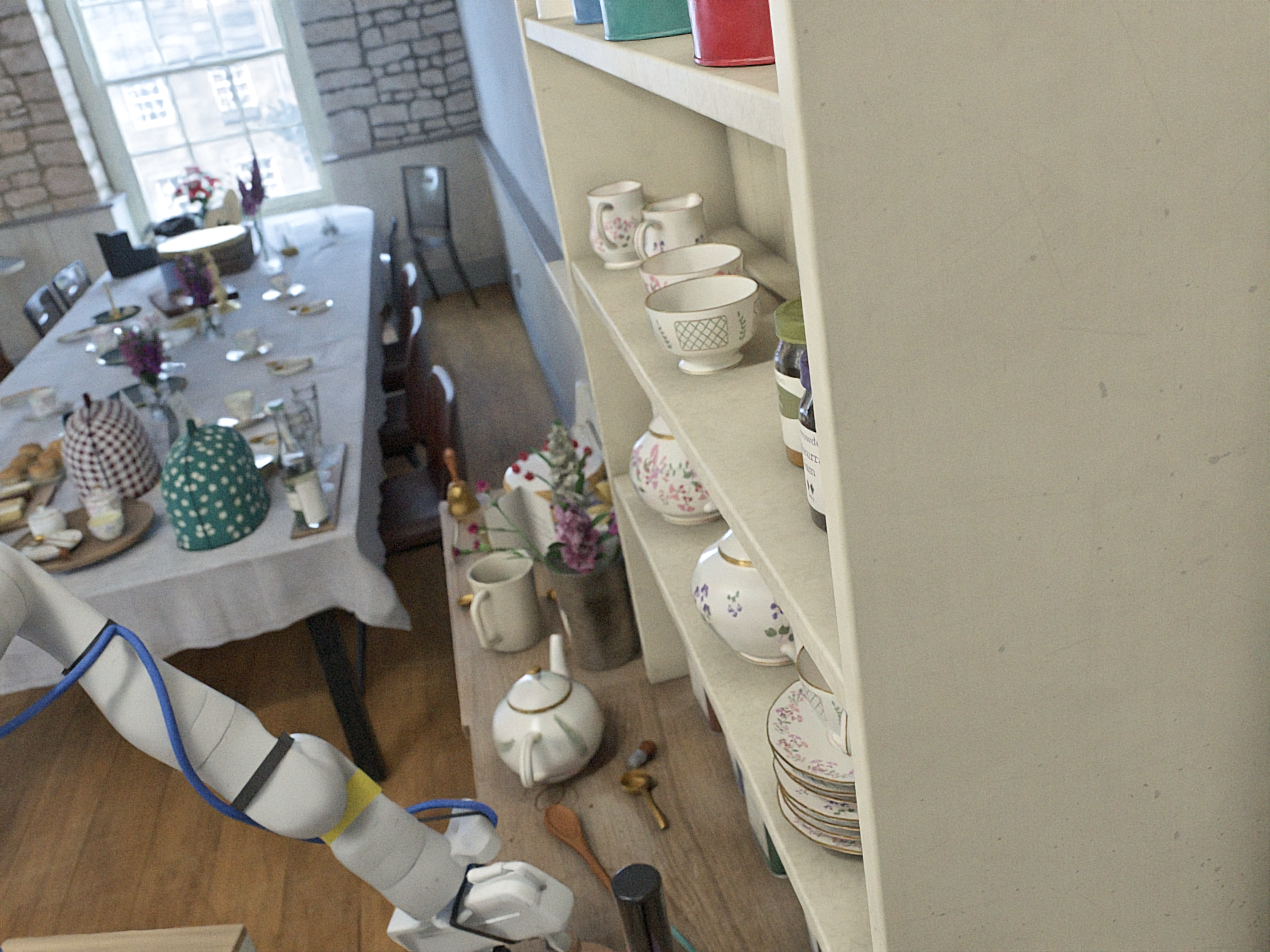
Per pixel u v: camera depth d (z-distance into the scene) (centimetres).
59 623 93.3
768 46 52.8
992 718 54.3
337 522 268.1
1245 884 62.6
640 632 161.6
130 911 272.3
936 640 51.8
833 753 84.3
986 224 44.3
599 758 152.5
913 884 57.7
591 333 142.6
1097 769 57.0
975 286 45.3
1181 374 48.8
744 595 102.0
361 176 695.1
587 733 146.7
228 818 297.3
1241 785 59.4
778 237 124.8
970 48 41.5
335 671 284.3
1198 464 50.8
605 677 174.1
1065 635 53.2
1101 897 60.7
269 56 695.9
